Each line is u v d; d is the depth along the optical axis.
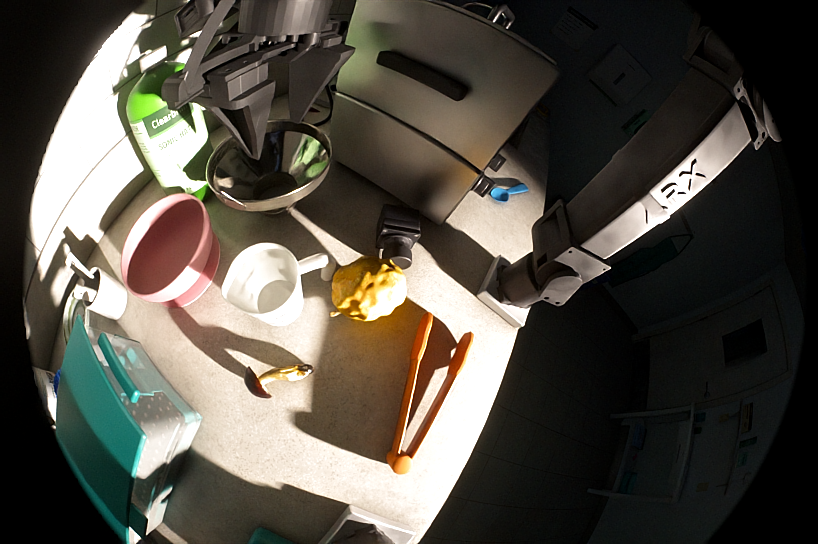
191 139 0.140
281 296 0.220
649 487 0.765
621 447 1.367
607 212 0.132
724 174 0.479
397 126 0.214
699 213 0.835
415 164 0.246
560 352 1.524
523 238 0.391
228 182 0.189
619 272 1.670
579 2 0.389
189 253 0.184
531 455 1.137
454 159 0.219
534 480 1.068
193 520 0.074
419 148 0.226
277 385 0.187
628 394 1.708
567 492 1.087
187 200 0.167
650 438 1.130
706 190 0.680
